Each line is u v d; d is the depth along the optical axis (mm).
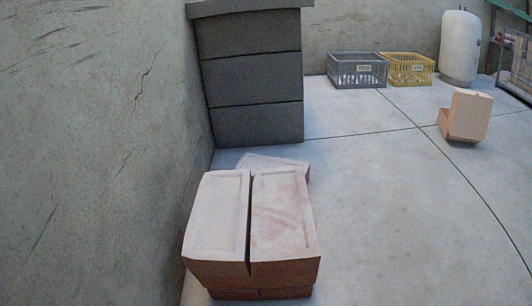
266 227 381
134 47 386
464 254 389
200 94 842
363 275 443
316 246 330
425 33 1641
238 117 938
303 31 1666
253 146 1010
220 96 894
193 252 331
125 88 357
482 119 711
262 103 927
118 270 247
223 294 397
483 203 512
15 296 57
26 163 136
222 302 415
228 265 325
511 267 261
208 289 393
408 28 1630
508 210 434
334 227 597
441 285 342
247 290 387
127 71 364
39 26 150
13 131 122
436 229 501
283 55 826
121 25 334
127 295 241
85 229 208
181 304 401
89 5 238
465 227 465
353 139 986
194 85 774
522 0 1266
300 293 401
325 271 475
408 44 1697
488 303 220
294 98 905
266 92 891
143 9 410
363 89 1503
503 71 1596
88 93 256
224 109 920
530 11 1301
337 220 618
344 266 478
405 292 366
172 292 386
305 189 453
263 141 994
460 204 549
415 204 608
